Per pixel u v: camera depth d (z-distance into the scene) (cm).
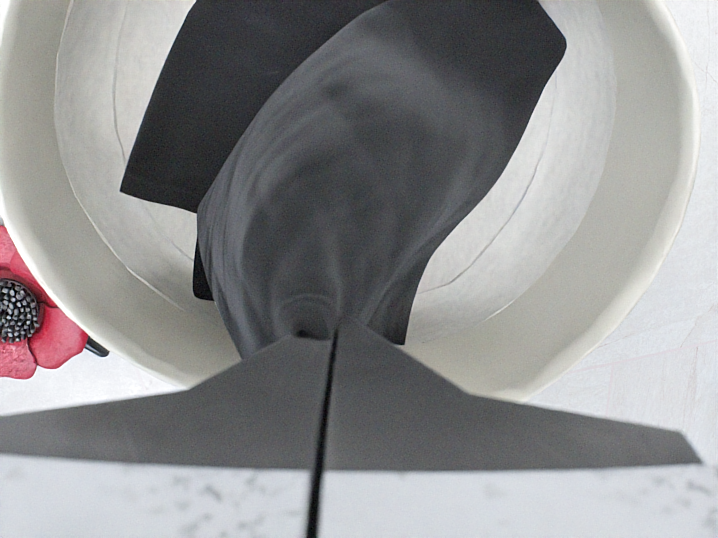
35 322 24.1
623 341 31.1
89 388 28.8
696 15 23.5
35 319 24.0
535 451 5.4
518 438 5.6
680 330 31.2
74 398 28.9
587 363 31.5
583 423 5.9
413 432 5.7
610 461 5.2
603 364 31.6
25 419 5.8
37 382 28.3
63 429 5.6
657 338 31.3
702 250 29.0
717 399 34.2
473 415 6.1
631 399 33.1
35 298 24.2
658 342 31.4
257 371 7.6
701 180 27.2
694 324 31.2
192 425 5.8
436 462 5.3
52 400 28.9
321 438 6.4
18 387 28.3
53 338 24.6
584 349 18.1
